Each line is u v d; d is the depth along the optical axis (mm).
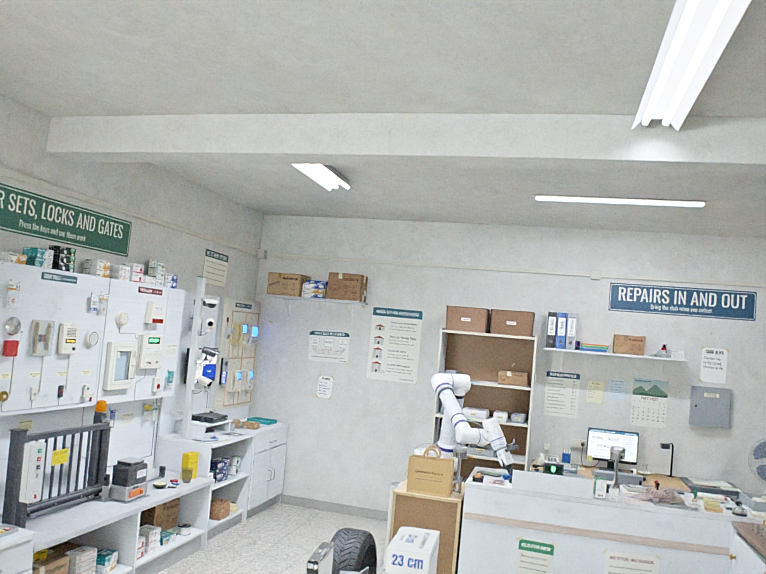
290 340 6590
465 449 4162
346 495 6294
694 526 3609
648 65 2468
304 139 3408
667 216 5111
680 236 5753
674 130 2947
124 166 4563
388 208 5857
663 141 2955
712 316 5620
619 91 2749
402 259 6378
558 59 2500
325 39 2514
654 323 5740
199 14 2382
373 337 6376
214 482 4946
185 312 5412
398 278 6370
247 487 5718
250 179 5151
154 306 4679
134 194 4696
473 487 3938
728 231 5458
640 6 2046
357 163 3508
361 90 3026
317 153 3383
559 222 5781
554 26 2241
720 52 2124
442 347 5959
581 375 5856
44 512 3717
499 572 3853
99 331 4204
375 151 3302
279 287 6357
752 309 5543
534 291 6032
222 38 2578
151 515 4670
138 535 4325
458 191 4933
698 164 2942
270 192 5600
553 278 6000
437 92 2966
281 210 6447
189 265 5479
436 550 2359
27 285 3584
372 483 6241
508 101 2995
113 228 4491
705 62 2260
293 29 2449
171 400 5289
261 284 6729
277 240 6731
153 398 5042
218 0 2264
